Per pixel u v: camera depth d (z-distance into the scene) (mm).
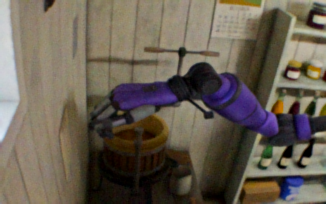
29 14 523
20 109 522
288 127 1269
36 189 634
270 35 1745
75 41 1192
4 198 430
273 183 2442
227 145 2244
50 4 632
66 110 1053
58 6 788
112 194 1802
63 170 1008
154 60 1764
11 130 473
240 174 2225
